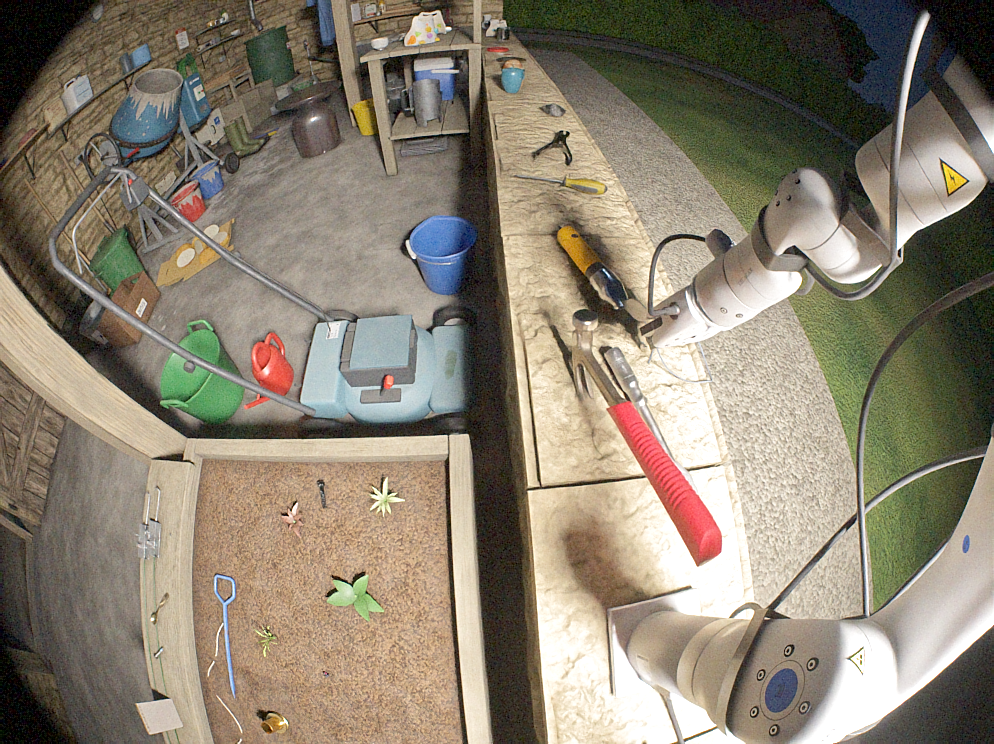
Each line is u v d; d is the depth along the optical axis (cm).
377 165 191.5
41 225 61.5
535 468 49.5
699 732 29.2
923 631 6.1
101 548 77.3
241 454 66.7
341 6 130.0
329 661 51.7
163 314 137.2
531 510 45.7
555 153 88.0
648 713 31.8
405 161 192.8
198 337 103.8
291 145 222.6
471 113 154.9
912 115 5.7
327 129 193.1
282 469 69.7
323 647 53.0
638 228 74.1
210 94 199.2
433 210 166.0
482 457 110.2
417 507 68.0
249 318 134.1
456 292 138.6
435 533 65.6
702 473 47.8
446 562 63.2
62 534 71.8
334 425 97.8
